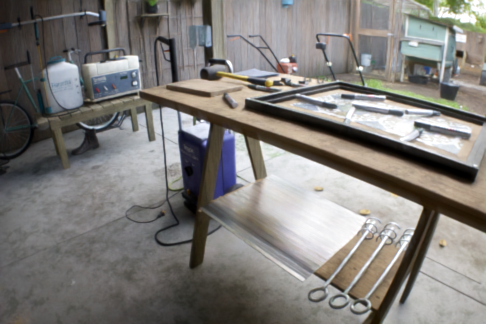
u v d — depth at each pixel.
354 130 0.543
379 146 0.511
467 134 0.558
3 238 1.416
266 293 1.160
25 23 2.257
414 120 0.674
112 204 1.775
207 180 1.184
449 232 1.409
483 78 7.047
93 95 2.318
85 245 1.416
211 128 1.119
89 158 2.435
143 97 1.035
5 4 2.143
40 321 0.963
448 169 0.418
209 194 1.216
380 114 0.713
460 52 10.099
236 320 1.042
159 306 1.096
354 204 1.720
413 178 0.407
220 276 1.252
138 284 1.199
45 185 2.002
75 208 1.729
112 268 1.278
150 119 2.658
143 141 2.756
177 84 1.027
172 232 1.533
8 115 2.566
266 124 0.637
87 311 1.043
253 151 1.308
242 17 4.248
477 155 0.424
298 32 5.178
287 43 5.085
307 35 5.371
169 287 1.191
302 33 5.259
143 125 3.210
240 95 0.898
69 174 2.163
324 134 0.578
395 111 0.703
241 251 1.398
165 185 1.987
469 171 0.390
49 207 1.732
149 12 3.160
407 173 0.422
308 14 5.192
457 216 0.348
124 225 1.582
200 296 1.150
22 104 2.640
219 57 1.682
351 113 0.664
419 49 5.164
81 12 2.716
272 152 2.447
